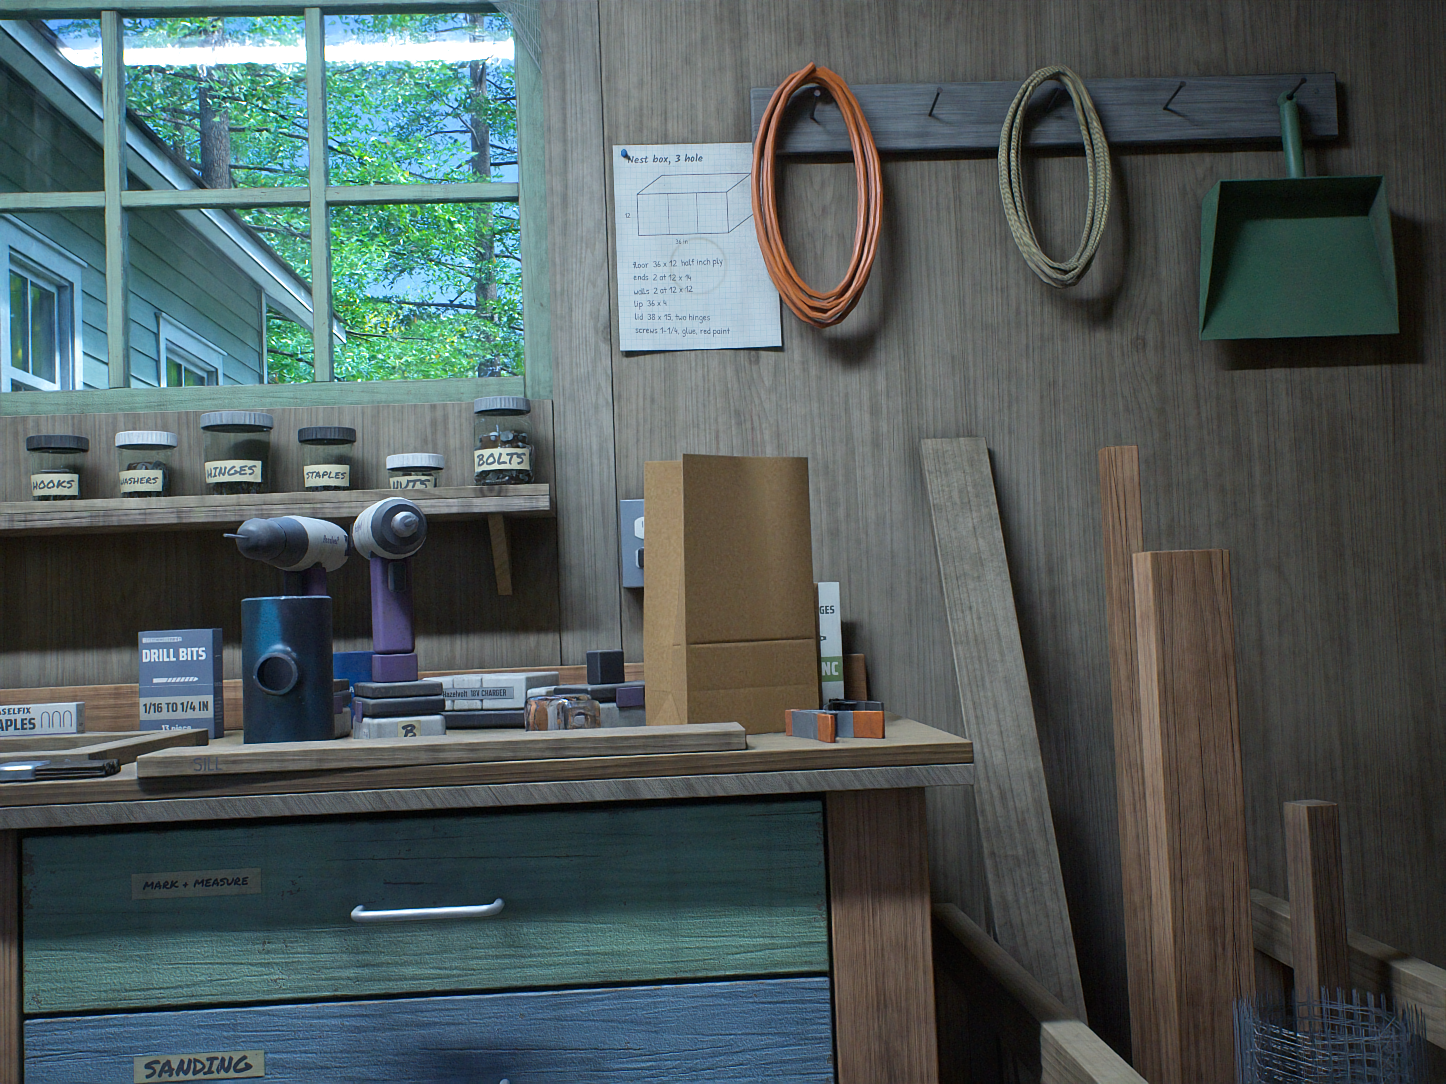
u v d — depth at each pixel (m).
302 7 2.002
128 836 1.262
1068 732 1.940
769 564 1.474
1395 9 2.017
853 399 1.953
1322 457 1.976
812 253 1.962
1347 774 1.953
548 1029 1.268
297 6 1.998
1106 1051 1.224
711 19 1.974
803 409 1.949
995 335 1.966
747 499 1.473
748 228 1.957
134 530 1.863
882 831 1.290
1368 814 1.951
